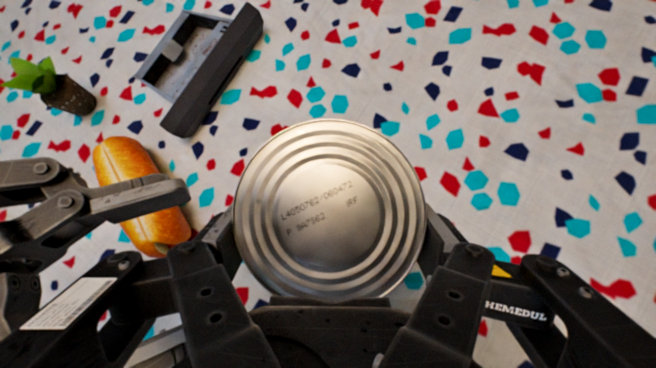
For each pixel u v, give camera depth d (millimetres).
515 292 83
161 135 352
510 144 290
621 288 247
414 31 336
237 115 343
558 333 84
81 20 419
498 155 289
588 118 285
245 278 296
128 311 85
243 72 357
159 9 402
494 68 311
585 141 280
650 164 267
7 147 382
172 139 348
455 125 302
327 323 64
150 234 268
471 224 277
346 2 360
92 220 131
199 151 339
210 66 322
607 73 293
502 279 85
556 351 78
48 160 124
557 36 310
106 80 385
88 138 367
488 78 310
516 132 292
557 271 79
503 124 295
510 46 315
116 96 376
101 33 407
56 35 419
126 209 131
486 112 301
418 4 344
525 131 291
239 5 383
